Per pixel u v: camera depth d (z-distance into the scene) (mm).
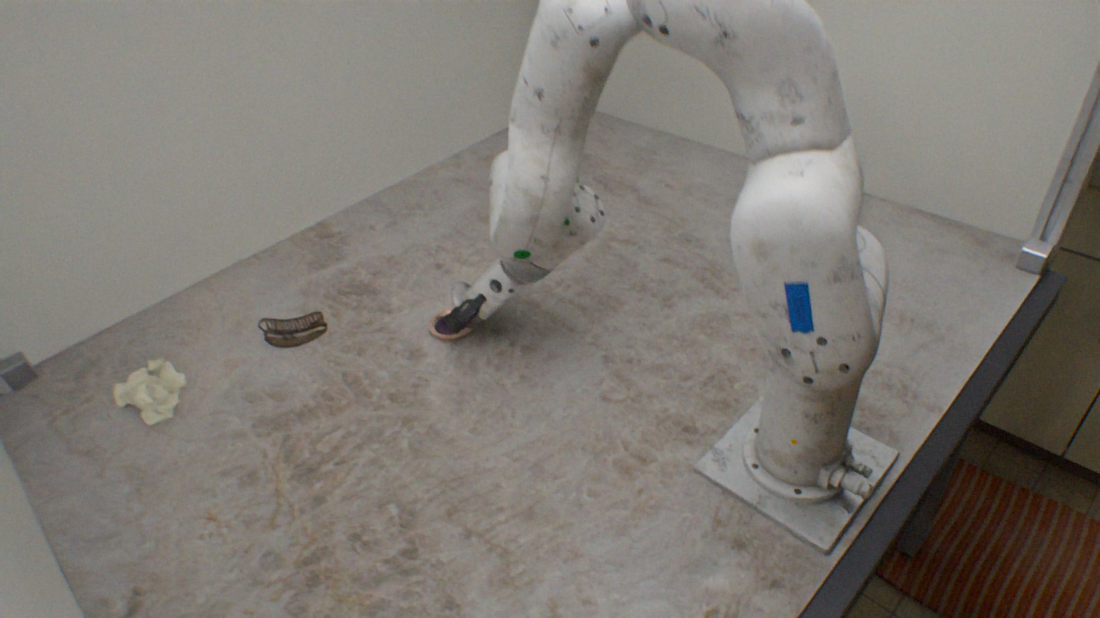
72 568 814
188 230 1213
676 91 1476
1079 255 1443
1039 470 1789
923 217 1208
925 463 821
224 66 1147
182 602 767
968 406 881
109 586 791
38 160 1013
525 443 899
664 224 1266
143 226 1157
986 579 1571
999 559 1605
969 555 1620
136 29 1036
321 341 1099
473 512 825
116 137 1075
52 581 738
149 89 1081
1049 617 1491
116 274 1156
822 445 738
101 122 1052
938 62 1081
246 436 954
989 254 1111
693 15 498
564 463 868
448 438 918
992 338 965
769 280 546
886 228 1192
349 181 1406
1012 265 1084
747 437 845
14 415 1031
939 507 1725
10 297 1058
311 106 1284
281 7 1174
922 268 1099
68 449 966
